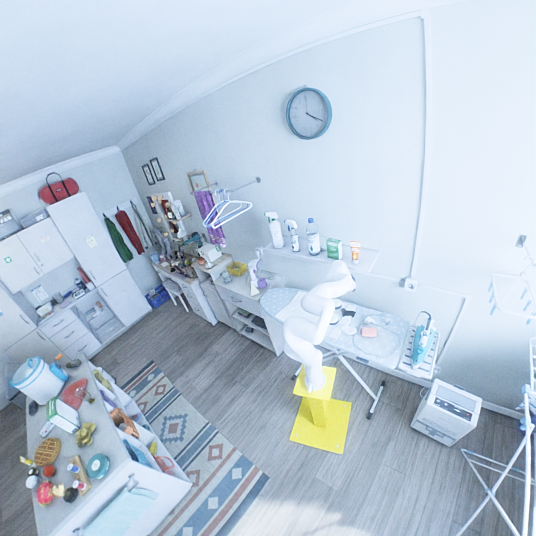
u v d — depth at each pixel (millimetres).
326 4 645
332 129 1092
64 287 2611
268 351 2406
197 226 2574
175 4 488
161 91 1299
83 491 695
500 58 516
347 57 833
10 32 303
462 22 519
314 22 768
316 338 830
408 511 998
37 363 1135
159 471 1059
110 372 2435
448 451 1222
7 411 1947
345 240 1450
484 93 615
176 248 3401
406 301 1398
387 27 670
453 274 1100
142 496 872
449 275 1119
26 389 1032
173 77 1119
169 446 1628
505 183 733
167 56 830
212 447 1602
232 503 1226
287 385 2019
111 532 721
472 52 560
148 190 2934
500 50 501
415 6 563
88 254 2457
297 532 1032
